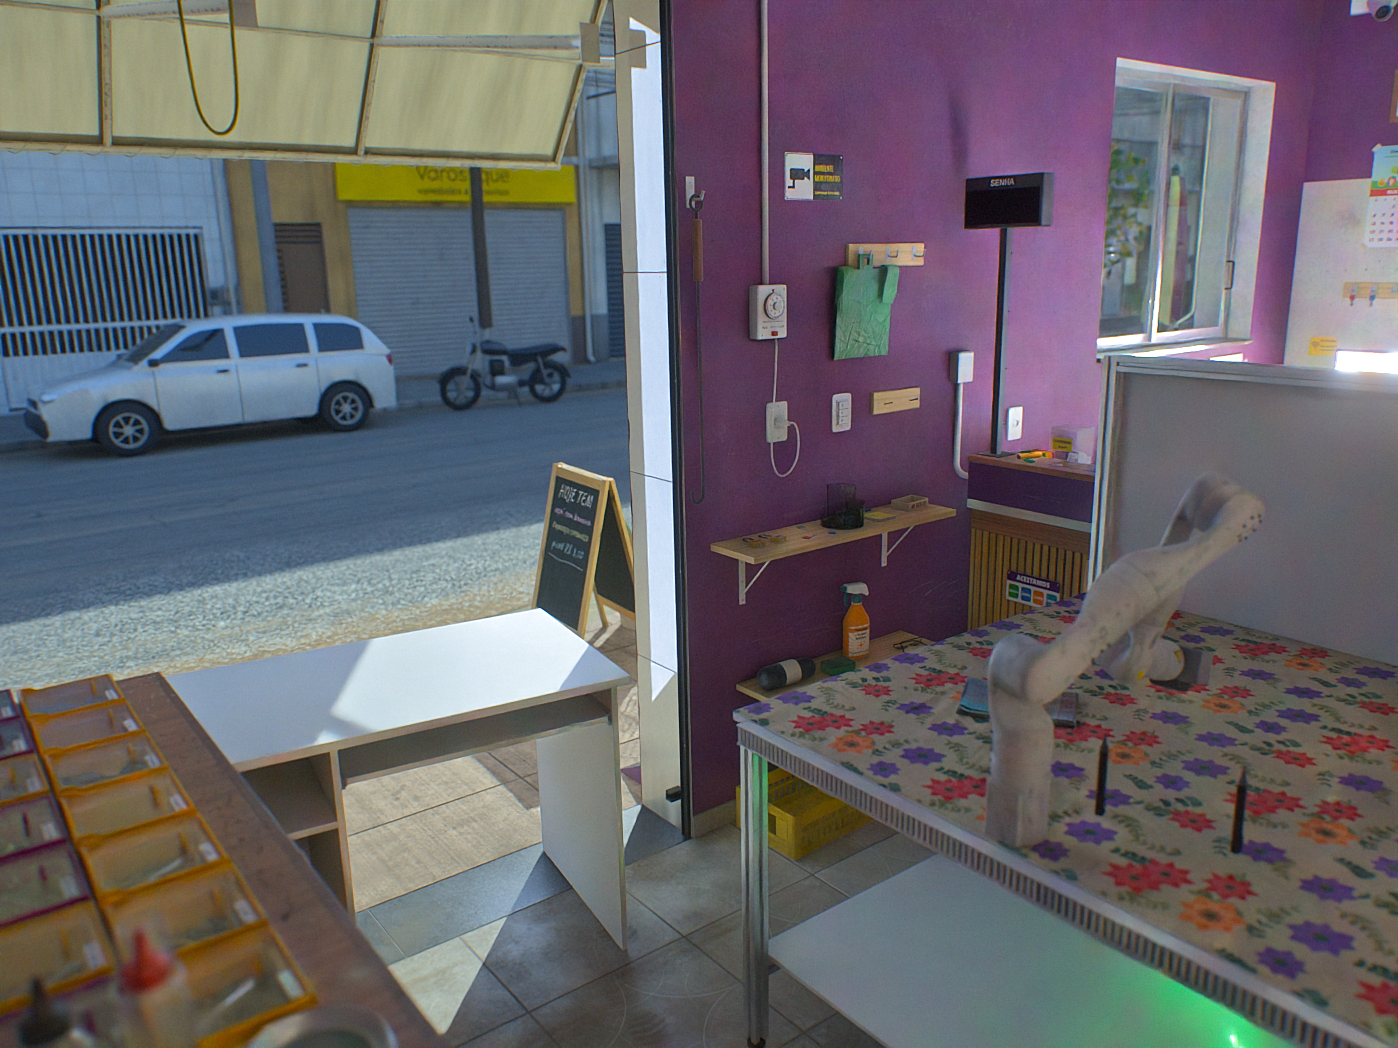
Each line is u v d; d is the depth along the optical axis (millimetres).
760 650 3341
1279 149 4724
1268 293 4896
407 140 4372
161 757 1636
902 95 3284
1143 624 1827
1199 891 1588
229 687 2562
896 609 3703
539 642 2818
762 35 2908
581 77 4549
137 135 3807
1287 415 2514
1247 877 1620
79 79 3575
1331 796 1851
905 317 3468
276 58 3848
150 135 3830
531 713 2630
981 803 1853
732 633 3256
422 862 3203
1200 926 1506
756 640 3323
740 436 3135
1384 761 1972
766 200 3010
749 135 2959
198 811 1518
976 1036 2118
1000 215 3389
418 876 3131
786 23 2967
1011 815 1706
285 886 1331
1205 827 1762
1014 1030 2132
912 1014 2183
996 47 3500
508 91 4435
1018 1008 2194
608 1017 2534
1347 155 4750
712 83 2855
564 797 3010
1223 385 2623
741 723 2196
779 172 3047
